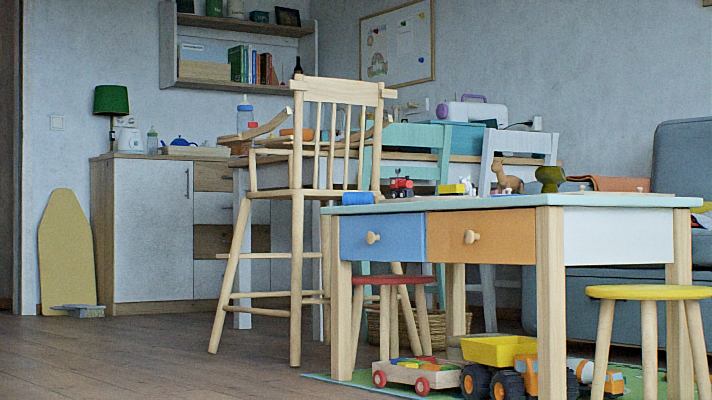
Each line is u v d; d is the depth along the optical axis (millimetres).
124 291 5623
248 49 6310
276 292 3823
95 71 6002
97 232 5824
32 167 5787
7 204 6418
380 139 3620
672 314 2446
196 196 5867
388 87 5994
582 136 4737
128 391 2790
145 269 5691
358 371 3130
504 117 5054
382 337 2975
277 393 2736
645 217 2398
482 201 2370
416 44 5781
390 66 5988
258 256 3758
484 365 2513
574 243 2276
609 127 4601
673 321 2444
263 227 6087
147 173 5715
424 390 2608
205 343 4077
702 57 4191
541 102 4963
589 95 4704
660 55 4369
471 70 5401
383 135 4167
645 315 2188
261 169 4597
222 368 3280
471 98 5398
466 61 5436
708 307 3116
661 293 2153
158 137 6195
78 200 5923
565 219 2264
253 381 2976
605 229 2328
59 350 3853
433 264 5013
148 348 3906
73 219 5809
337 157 4217
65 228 5773
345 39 6416
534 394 2337
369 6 6200
